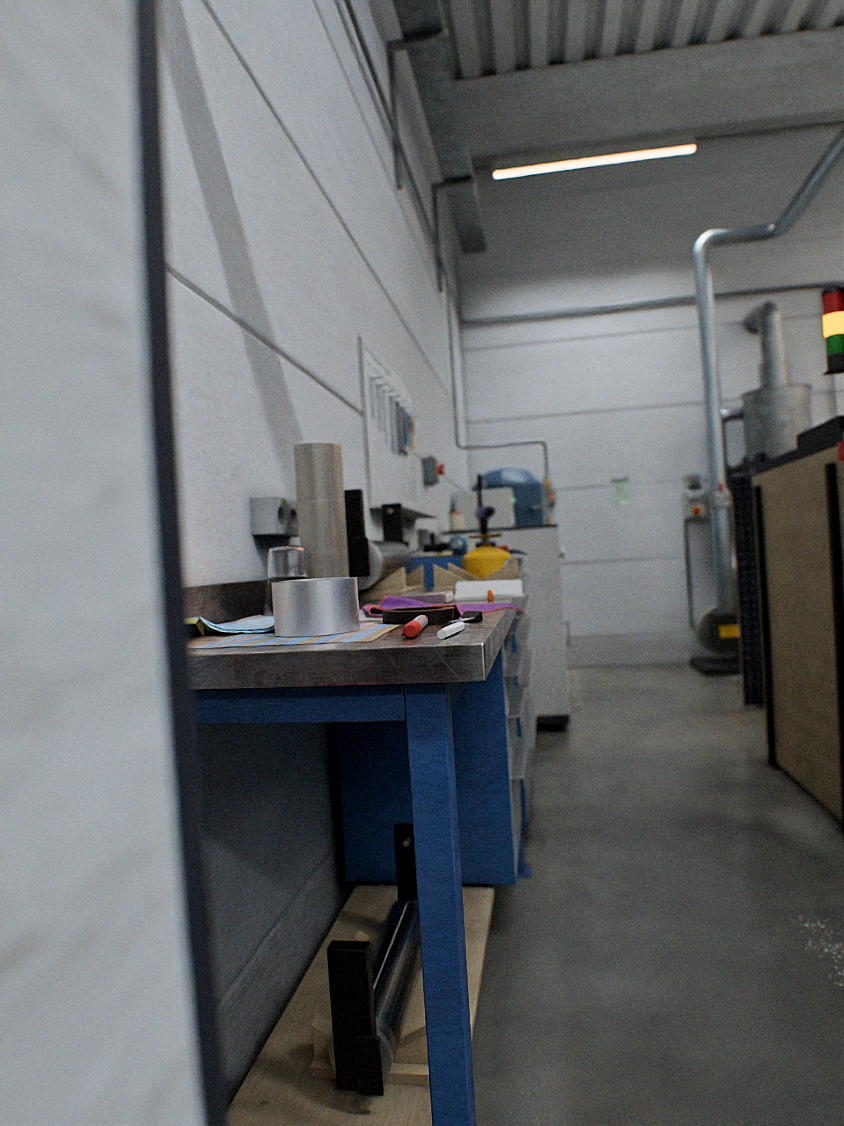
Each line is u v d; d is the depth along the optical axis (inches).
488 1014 58.66
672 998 58.92
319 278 79.72
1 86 5.62
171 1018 7.31
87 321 6.69
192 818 9.23
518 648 94.08
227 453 53.33
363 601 65.87
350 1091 41.60
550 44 212.39
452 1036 30.09
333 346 83.86
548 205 232.10
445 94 149.83
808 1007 56.04
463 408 233.81
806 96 207.22
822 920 69.10
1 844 5.22
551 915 74.63
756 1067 49.88
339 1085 39.51
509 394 235.15
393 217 128.12
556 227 231.77
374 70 109.98
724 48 208.83
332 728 74.64
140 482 7.47
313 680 30.01
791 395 198.17
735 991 59.10
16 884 5.34
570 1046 53.94
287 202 70.14
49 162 6.20
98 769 6.46
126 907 6.71
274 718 31.27
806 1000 56.96
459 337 235.58
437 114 156.78
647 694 184.33
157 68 9.36
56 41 6.34
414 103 164.56
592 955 66.46
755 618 159.64
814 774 100.68
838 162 158.43
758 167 220.62
